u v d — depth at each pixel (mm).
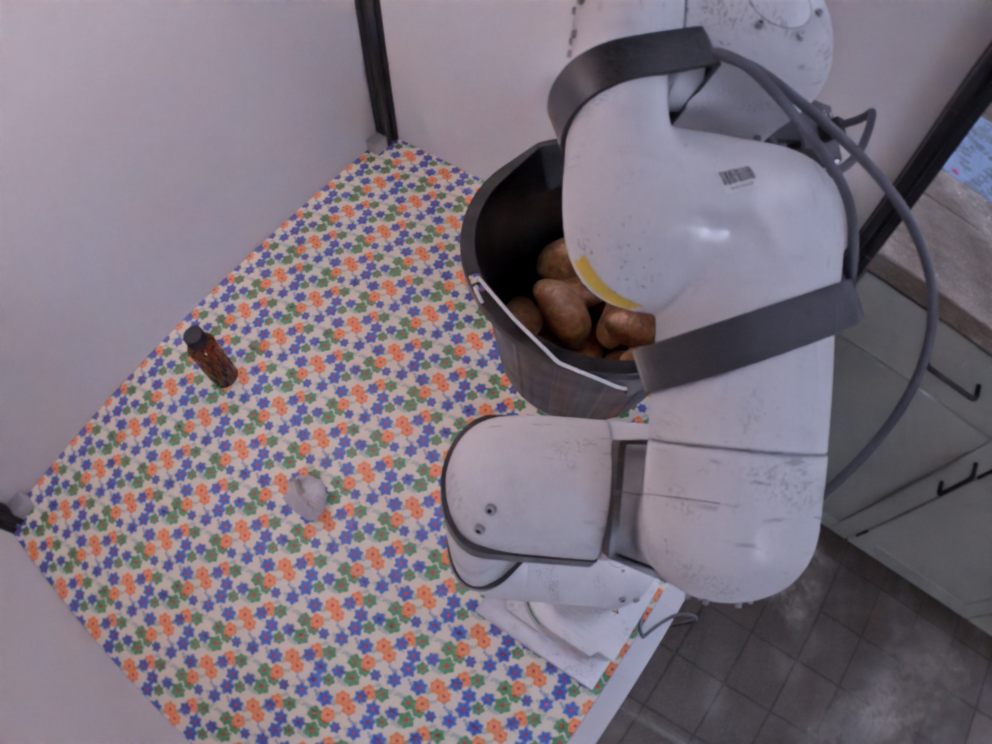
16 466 729
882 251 755
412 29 853
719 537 215
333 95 924
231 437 826
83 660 604
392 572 748
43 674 502
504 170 704
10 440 700
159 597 718
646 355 242
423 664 697
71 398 776
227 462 809
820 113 216
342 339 901
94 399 820
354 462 814
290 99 850
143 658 679
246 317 917
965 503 1016
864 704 1308
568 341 801
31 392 702
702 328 219
